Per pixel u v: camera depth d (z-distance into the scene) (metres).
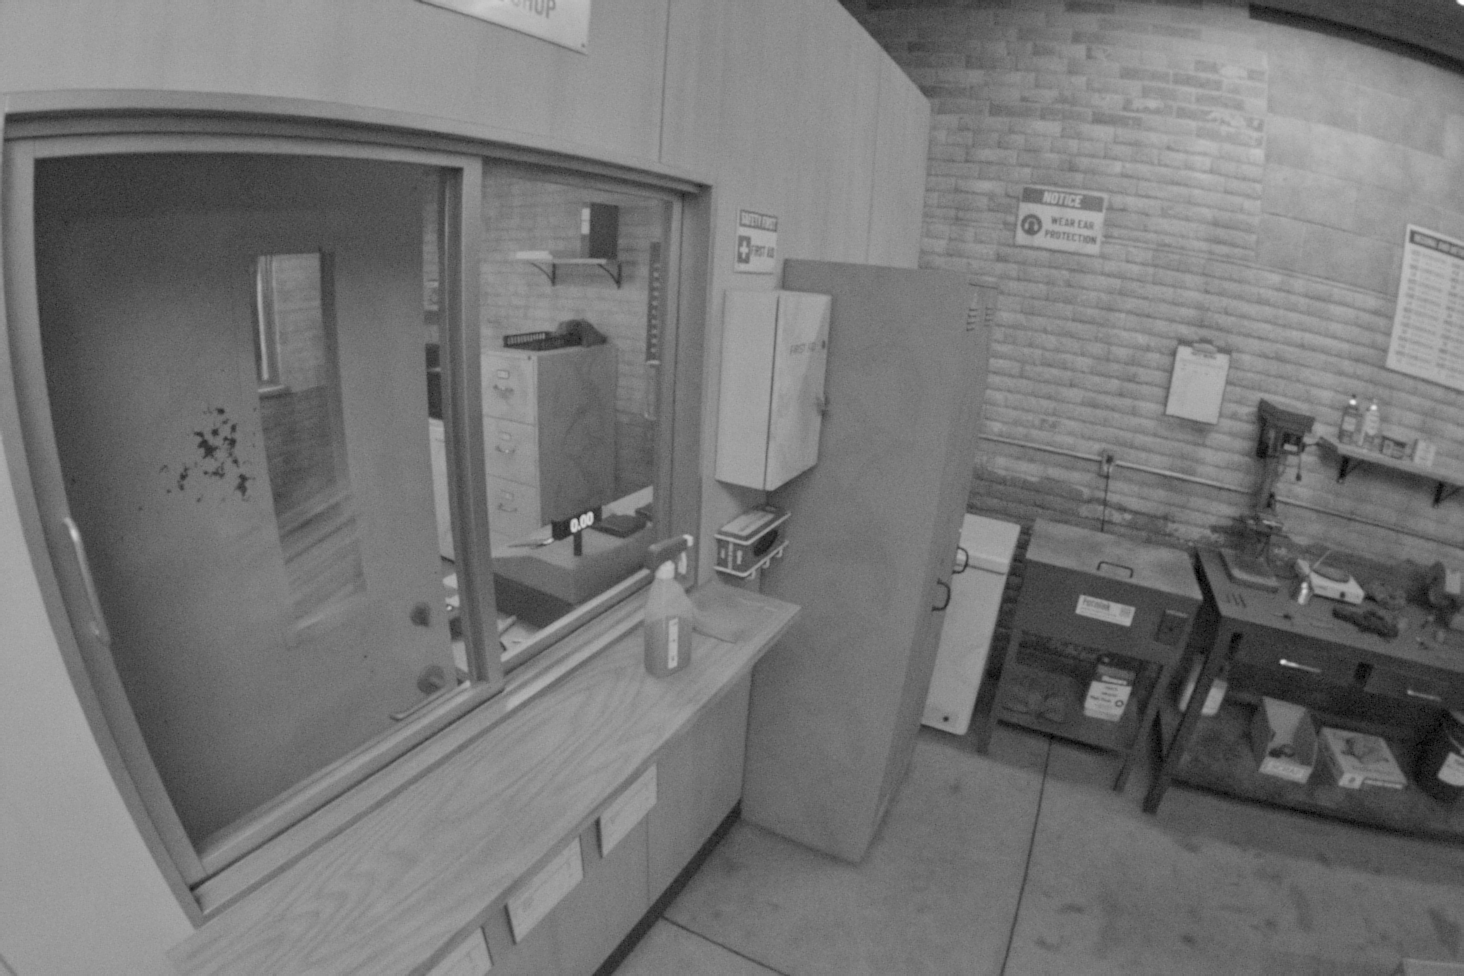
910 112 2.313
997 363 2.742
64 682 0.454
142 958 0.517
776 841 2.134
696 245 1.329
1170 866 1.947
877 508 1.687
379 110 0.637
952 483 1.770
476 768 0.956
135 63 0.393
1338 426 2.101
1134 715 2.496
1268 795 1.960
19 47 0.291
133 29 0.377
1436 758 1.766
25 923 0.390
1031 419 2.737
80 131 0.388
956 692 2.599
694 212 1.310
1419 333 1.822
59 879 0.436
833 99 1.682
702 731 1.794
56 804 0.442
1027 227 2.516
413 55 0.649
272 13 0.489
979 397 1.941
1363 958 1.390
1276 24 1.767
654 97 1.049
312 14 0.526
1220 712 2.454
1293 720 2.242
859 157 1.936
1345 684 1.740
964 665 2.553
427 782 0.913
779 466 1.498
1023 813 2.255
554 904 1.259
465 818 0.857
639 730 1.082
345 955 0.618
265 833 0.716
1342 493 2.147
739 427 1.479
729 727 1.963
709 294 1.356
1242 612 1.923
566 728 1.070
